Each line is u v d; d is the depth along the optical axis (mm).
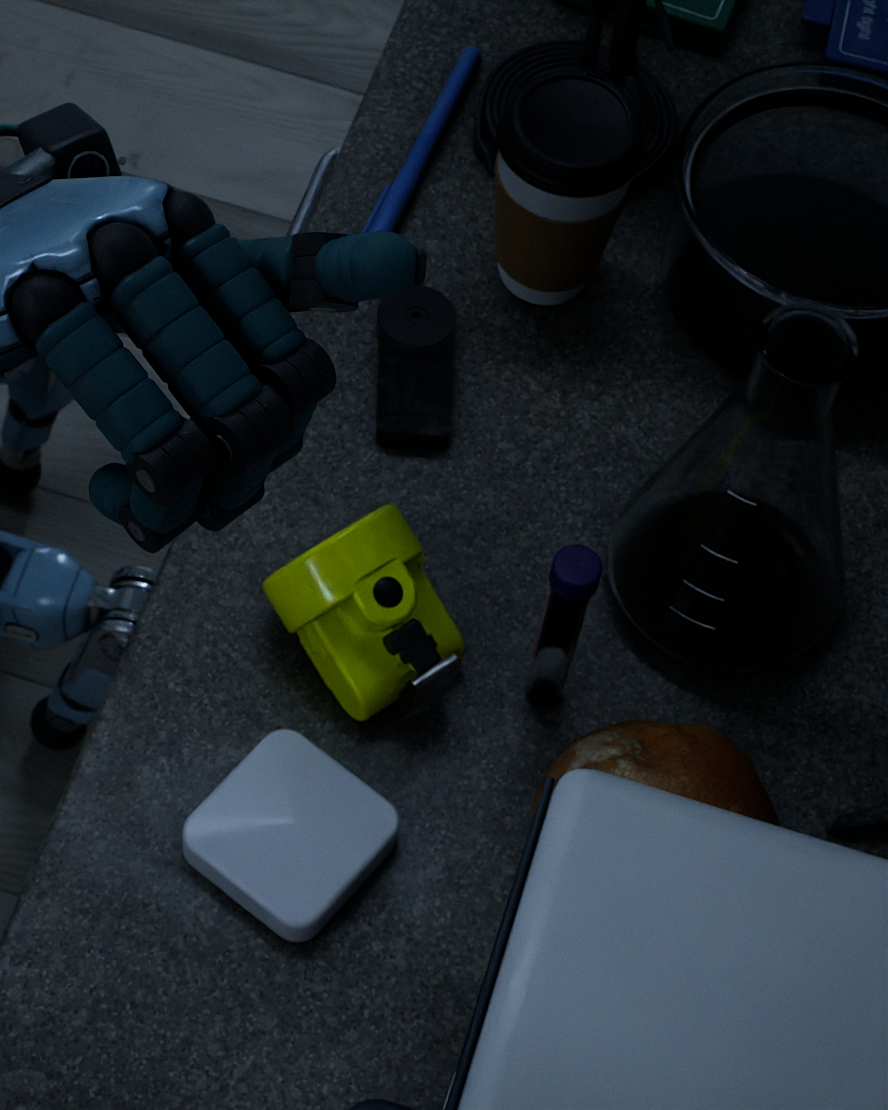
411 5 1204
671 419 1079
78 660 1785
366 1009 913
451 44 1192
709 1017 722
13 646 2003
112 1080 888
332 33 2421
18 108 2325
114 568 2054
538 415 1073
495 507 1044
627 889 742
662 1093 708
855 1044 722
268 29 2415
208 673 985
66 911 922
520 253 1071
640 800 760
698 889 745
